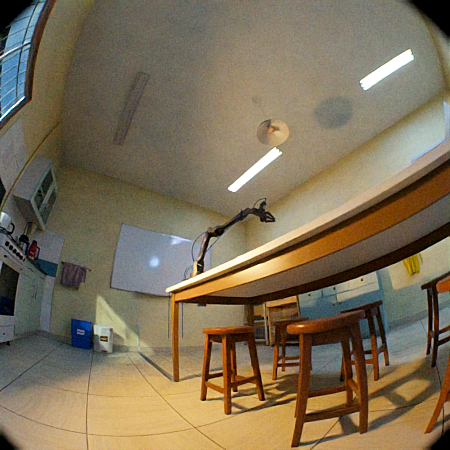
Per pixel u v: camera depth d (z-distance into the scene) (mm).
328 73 1455
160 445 310
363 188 2349
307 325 480
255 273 756
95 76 1329
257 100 1925
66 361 923
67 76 1150
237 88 1805
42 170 1444
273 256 700
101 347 1673
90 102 1635
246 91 1841
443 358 260
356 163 2493
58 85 1099
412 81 978
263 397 739
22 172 1210
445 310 832
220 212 4298
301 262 589
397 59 798
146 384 949
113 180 3001
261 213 1292
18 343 716
